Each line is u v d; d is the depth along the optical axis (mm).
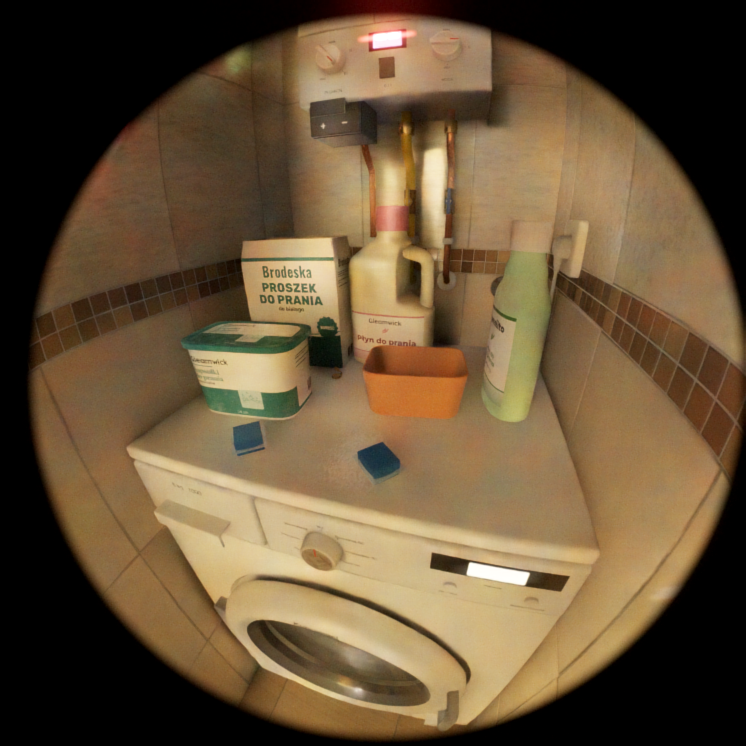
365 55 409
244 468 371
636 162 273
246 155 579
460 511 315
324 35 402
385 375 426
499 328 417
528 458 383
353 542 341
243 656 723
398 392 439
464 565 310
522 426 442
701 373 181
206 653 586
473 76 391
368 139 532
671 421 212
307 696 733
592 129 397
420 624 400
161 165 411
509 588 311
